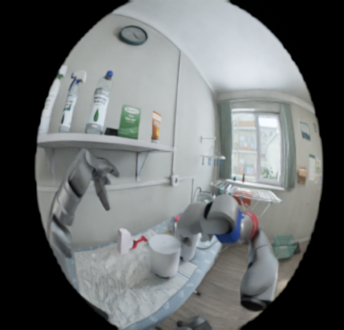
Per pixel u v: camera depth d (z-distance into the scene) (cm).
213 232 13.9
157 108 61.0
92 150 31.2
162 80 60.4
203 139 121.9
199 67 101.9
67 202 6.1
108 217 38.6
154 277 20.0
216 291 51.8
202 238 21.4
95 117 18.4
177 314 28.6
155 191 66.0
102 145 25.8
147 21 24.6
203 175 128.7
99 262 15.2
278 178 96.2
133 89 44.1
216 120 168.4
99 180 18.3
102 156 36.1
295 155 57.3
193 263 27.5
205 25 32.5
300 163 47.9
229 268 80.3
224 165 162.8
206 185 140.9
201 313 27.3
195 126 103.6
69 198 6.7
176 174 83.2
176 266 21.1
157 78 56.4
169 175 76.4
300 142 44.2
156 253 18.8
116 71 31.5
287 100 51.9
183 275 22.0
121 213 45.6
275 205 91.5
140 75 45.2
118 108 39.5
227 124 155.8
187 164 95.5
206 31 40.7
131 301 8.5
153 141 40.0
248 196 100.6
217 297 43.2
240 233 11.8
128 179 49.4
